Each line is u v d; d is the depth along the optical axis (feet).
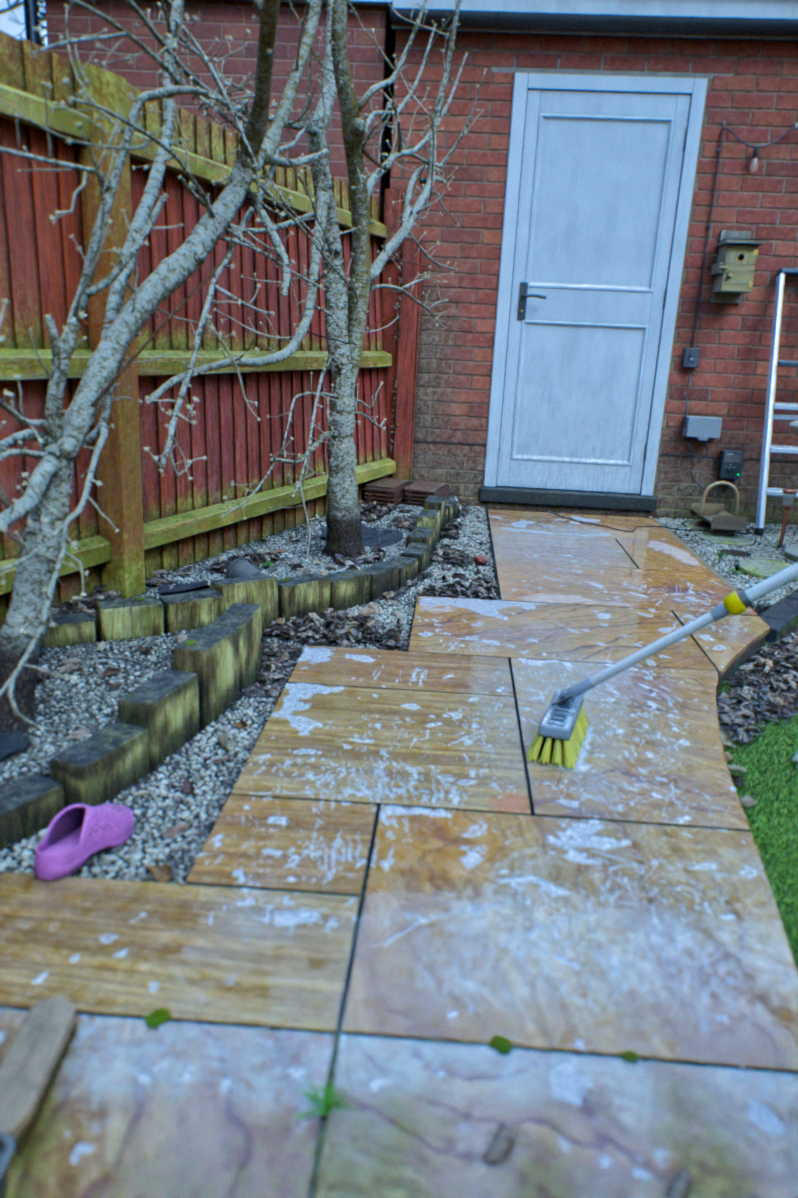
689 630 6.191
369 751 6.460
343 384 10.915
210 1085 3.590
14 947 4.296
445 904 4.749
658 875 5.100
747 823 5.709
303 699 7.330
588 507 16.471
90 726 6.422
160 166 7.427
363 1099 3.554
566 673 8.171
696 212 15.000
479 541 13.704
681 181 14.878
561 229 15.252
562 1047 3.826
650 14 14.204
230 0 14.720
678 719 7.263
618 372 15.835
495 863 5.142
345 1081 3.627
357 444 15.118
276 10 6.214
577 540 13.809
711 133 14.666
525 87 14.640
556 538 13.888
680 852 5.344
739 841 5.496
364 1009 3.987
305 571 10.639
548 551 12.988
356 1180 3.244
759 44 14.285
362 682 7.744
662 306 15.463
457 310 15.662
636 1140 3.439
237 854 5.122
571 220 15.203
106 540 9.293
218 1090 3.570
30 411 8.251
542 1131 3.456
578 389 15.957
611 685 7.930
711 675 8.287
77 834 5.243
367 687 7.662
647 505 16.317
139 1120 3.438
